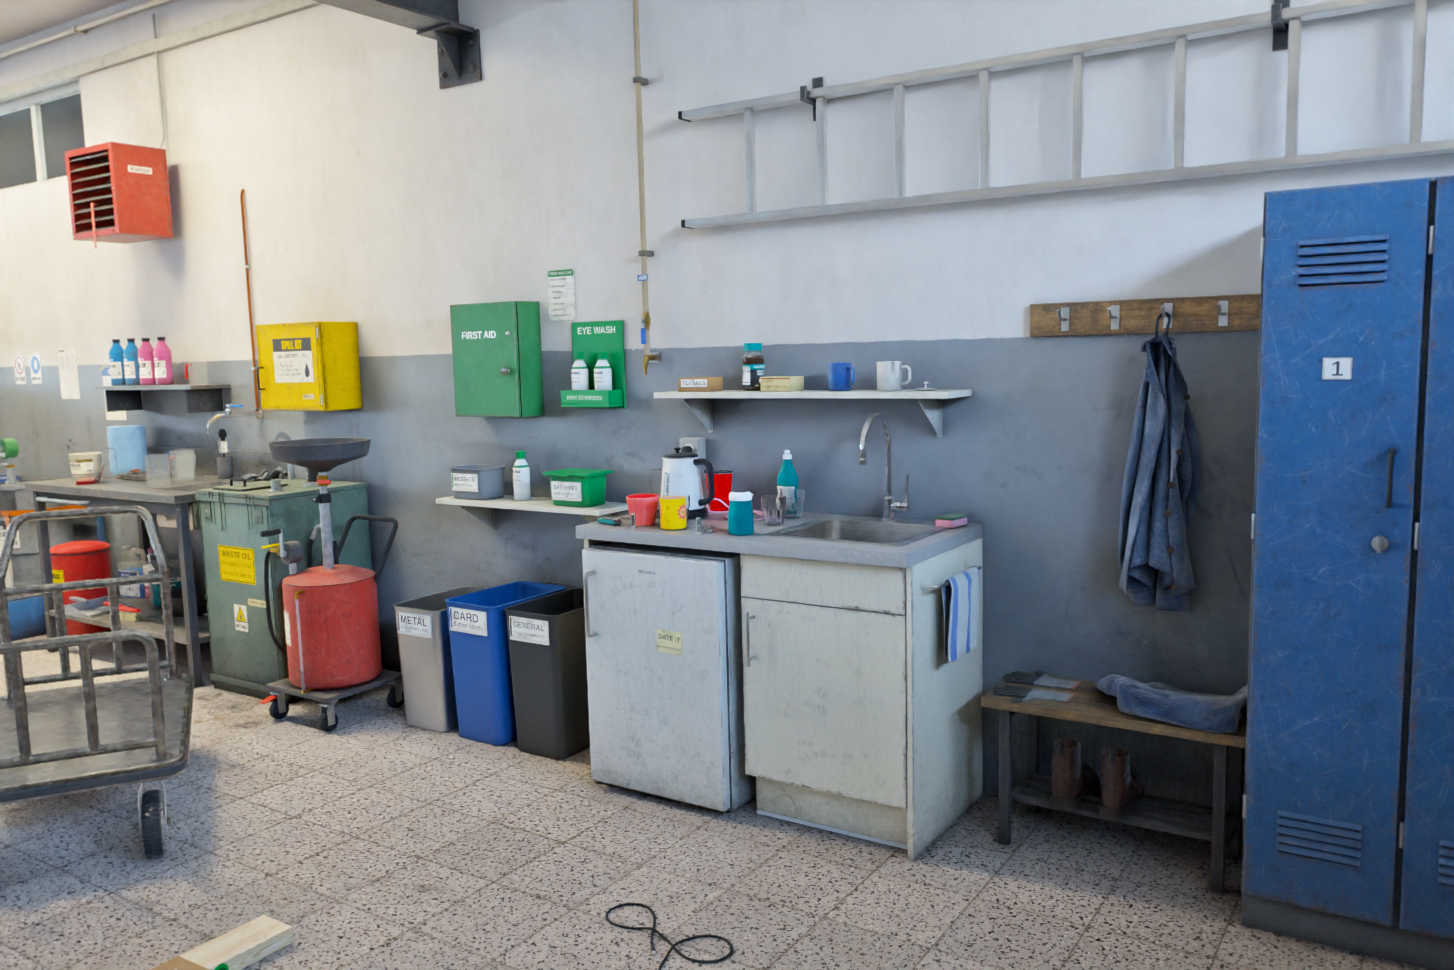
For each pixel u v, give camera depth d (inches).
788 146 150.65
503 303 174.34
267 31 207.00
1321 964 104.46
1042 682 134.04
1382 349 98.07
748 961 107.42
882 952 108.43
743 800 143.00
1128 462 124.82
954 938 110.67
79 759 134.50
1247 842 108.97
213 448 231.57
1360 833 103.42
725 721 138.57
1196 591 128.47
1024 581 139.54
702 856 130.09
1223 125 121.43
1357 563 101.03
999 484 139.88
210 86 218.25
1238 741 114.75
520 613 161.91
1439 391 96.12
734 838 134.69
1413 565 99.37
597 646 147.72
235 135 215.72
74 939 114.73
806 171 149.60
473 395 180.22
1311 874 106.13
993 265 137.12
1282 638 105.16
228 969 106.96
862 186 145.42
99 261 247.18
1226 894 118.10
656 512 146.94
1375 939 105.21
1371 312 98.21
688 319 162.78
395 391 199.07
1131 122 126.53
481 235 183.34
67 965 109.76
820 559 127.84
